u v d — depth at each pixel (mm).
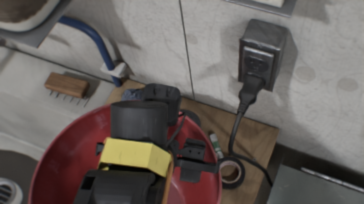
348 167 799
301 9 489
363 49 504
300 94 647
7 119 1071
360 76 550
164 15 612
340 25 485
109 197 346
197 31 612
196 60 685
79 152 668
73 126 634
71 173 663
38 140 1119
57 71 918
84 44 803
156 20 632
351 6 454
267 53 511
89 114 639
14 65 934
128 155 389
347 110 632
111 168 404
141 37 693
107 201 345
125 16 657
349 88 583
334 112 652
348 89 586
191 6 567
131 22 665
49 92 888
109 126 676
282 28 519
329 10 472
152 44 698
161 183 381
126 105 414
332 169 836
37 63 933
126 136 406
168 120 479
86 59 860
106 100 872
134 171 402
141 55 748
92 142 678
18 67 930
